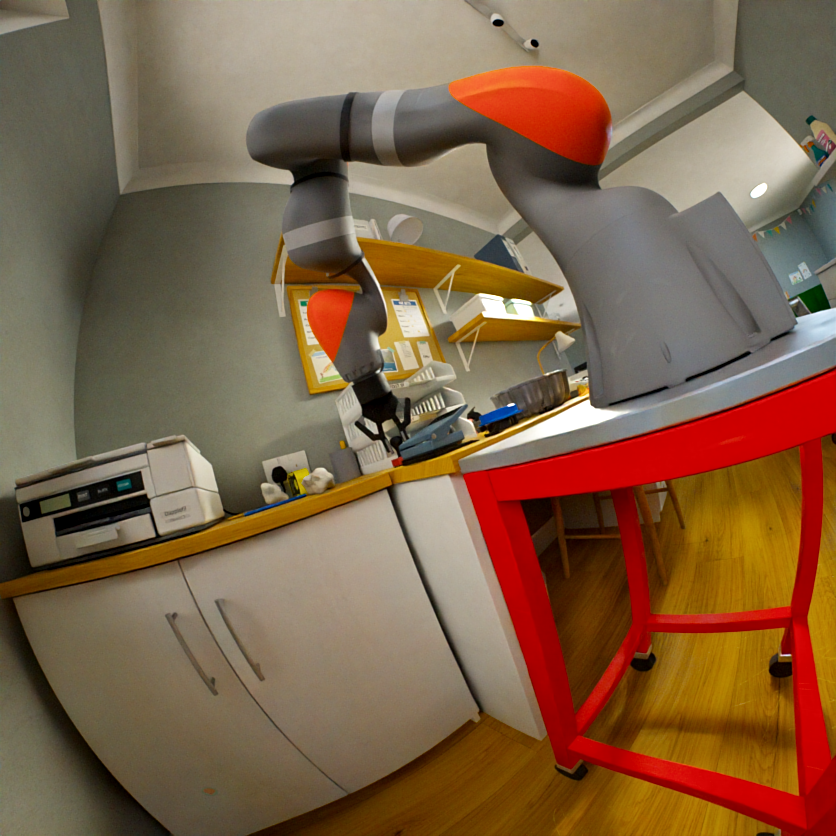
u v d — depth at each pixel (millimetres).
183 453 381
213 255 836
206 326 783
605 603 760
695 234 154
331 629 394
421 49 576
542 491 218
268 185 1051
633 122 972
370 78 699
